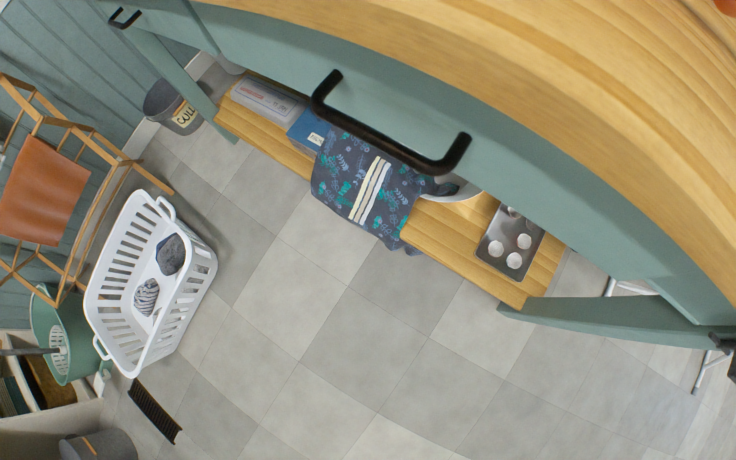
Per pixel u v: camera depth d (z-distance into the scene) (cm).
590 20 8.8
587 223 16.8
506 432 78.8
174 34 25.9
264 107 76.7
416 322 88.1
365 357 85.8
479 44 8.4
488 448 77.6
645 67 8.3
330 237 94.4
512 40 8.2
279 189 98.4
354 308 89.3
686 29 9.5
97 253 93.5
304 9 10.9
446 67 10.3
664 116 7.7
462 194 70.1
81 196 80.8
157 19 23.6
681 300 18.2
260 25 17.0
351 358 85.7
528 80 8.5
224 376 83.6
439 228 75.3
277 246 93.9
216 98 109.0
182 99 87.6
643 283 88.8
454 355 85.6
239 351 85.8
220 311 88.8
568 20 8.7
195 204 97.7
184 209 97.4
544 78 8.0
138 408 78.3
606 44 8.4
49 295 63.8
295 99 77.0
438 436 79.3
